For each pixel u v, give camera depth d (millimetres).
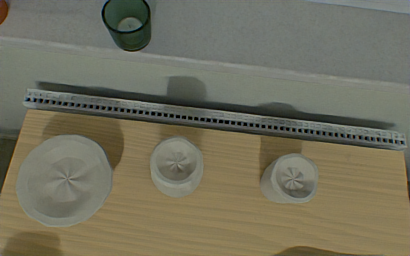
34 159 497
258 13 508
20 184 482
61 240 524
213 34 488
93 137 588
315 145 609
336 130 660
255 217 555
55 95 653
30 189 482
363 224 563
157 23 489
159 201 555
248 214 556
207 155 589
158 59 476
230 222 550
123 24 457
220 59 474
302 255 538
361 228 560
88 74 624
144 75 602
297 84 571
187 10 501
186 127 606
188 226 543
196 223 546
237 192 569
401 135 670
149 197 556
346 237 553
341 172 593
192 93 663
